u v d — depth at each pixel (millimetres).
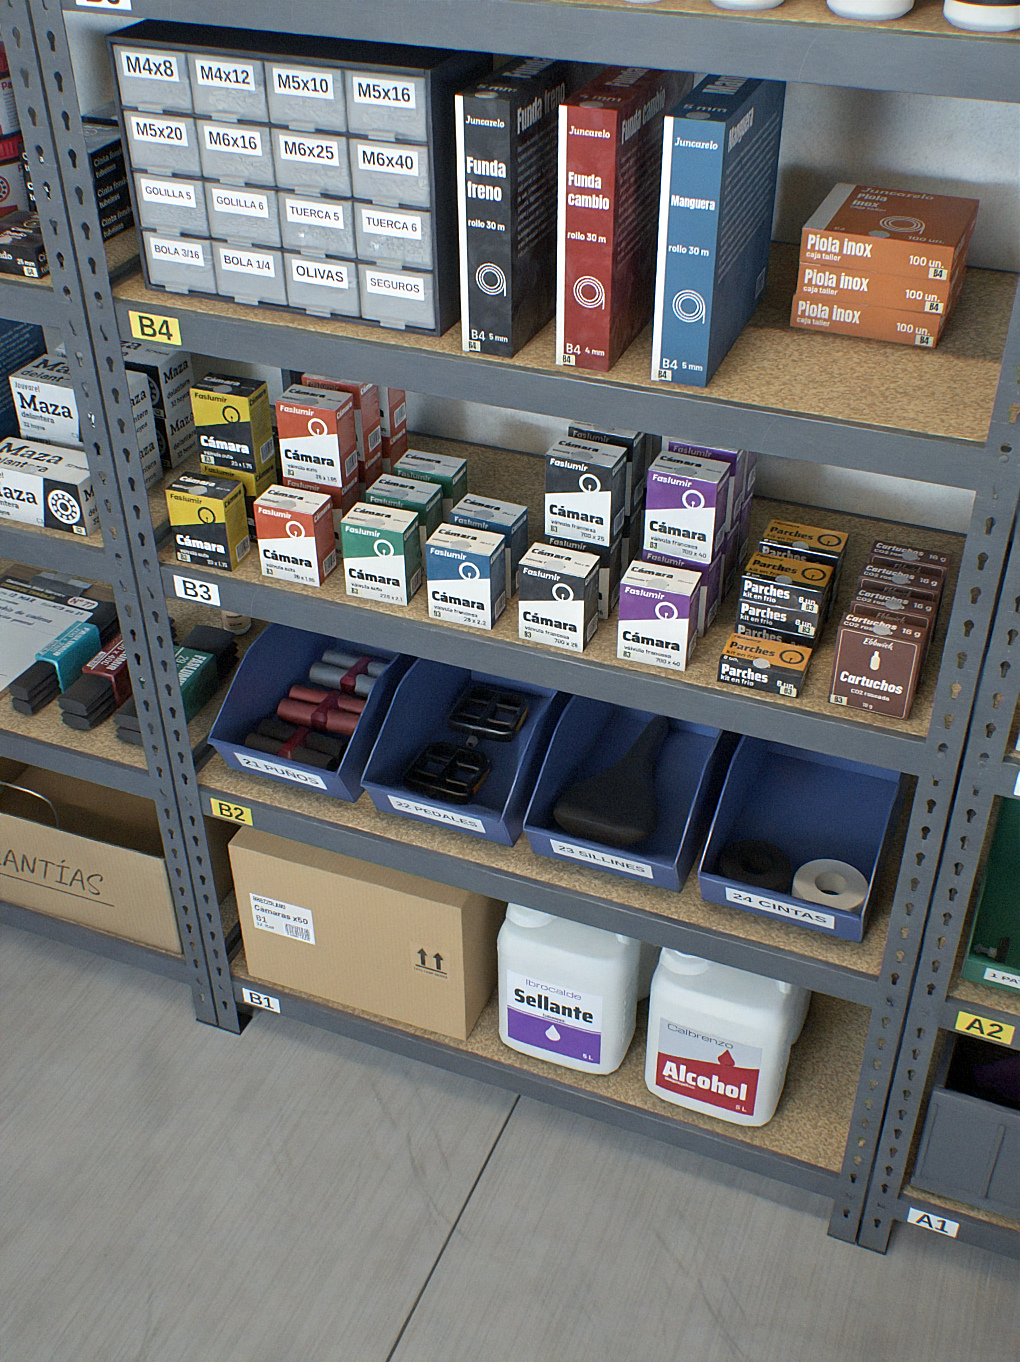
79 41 2005
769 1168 2026
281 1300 1981
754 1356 1913
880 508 1931
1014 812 1861
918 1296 1978
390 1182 2124
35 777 2657
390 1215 2082
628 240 1445
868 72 1206
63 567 1904
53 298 1664
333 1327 1950
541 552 1663
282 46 1462
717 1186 2115
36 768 2677
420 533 1780
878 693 1569
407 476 1829
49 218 1601
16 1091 2259
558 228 1412
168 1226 2071
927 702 1600
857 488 1928
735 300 1492
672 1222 2069
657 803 1951
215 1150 2170
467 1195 2107
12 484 1892
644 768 1998
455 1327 1948
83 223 1610
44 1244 2051
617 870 1890
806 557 1684
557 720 2009
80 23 1990
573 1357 1914
